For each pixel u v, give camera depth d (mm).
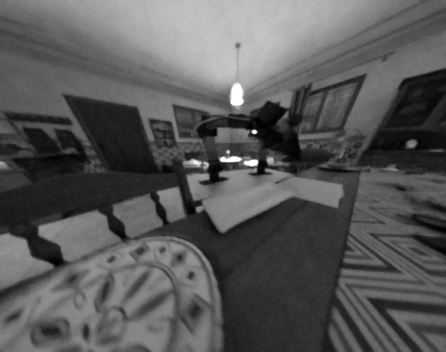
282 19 1349
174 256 159
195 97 3133
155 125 2912
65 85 1855
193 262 149
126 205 1447
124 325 102
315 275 146
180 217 1187
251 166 2249
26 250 813
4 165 923
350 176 634
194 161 2370
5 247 839
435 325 103
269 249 183
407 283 135
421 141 1570
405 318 108
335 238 205
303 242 196
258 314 112
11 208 175
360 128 1946
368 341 95
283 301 121
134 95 2387
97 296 122
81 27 1420
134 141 2649
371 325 104
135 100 2422
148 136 2781
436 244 180
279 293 128
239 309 116
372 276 143
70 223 1105
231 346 94
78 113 2028
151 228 1027
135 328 100
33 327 101
